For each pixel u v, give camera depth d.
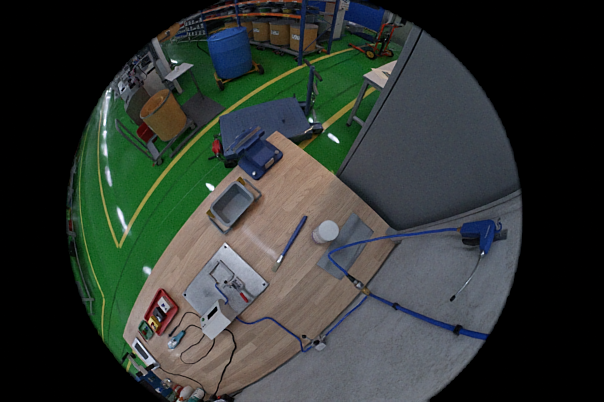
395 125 0.404
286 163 0.825
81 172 1.777
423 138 0.358
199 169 1.762
